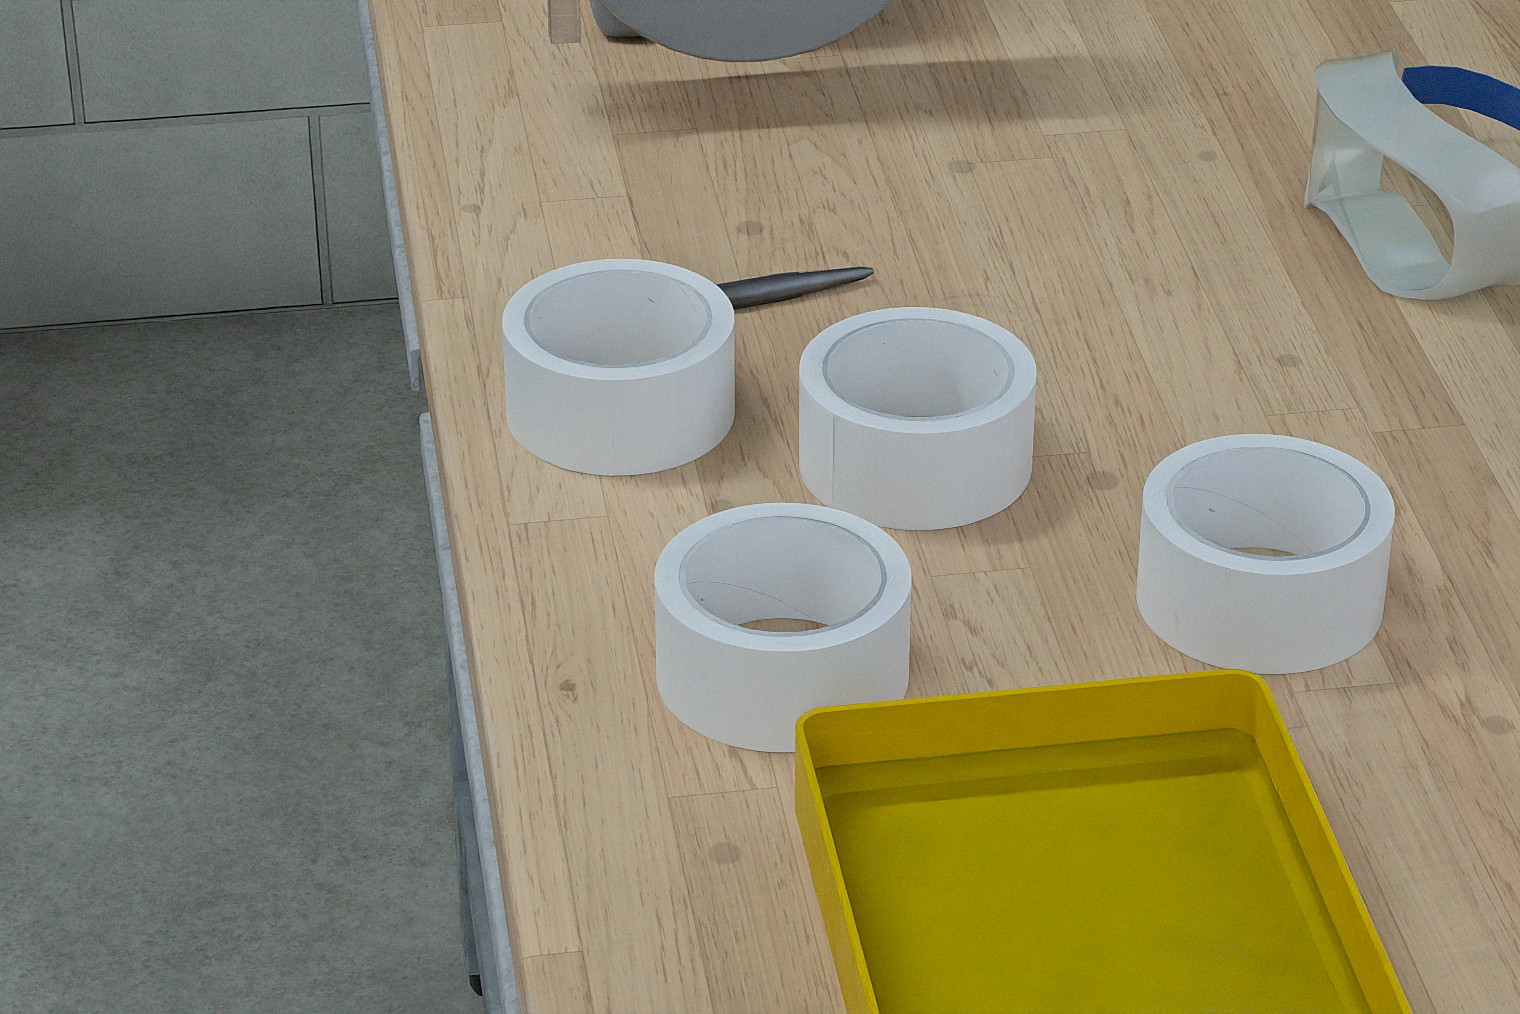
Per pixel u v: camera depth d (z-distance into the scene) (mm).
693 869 1402
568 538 1579
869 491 1579
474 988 2687
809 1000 1342
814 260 1768
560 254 1772
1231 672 1429
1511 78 1918
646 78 1917
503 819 1427
